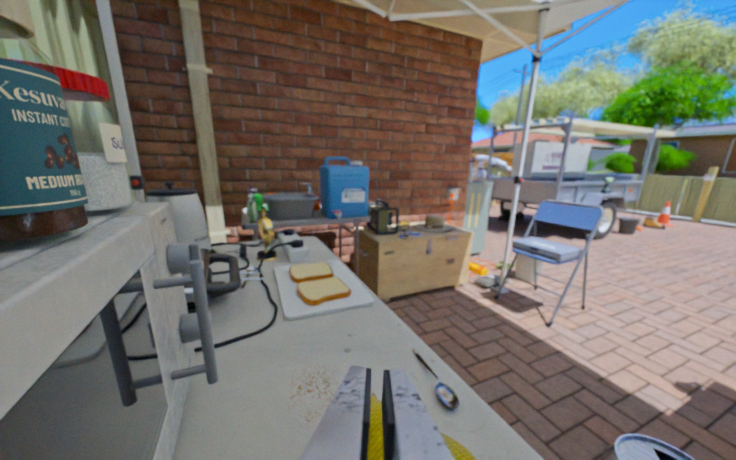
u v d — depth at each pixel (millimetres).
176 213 776
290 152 2207
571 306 2202
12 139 158
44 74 171
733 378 1484
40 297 131
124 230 230
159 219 323
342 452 58
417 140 2639
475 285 2543
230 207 2126
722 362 1604
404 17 1532
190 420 351
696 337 1835
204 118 1884
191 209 805
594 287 2569
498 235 4361
